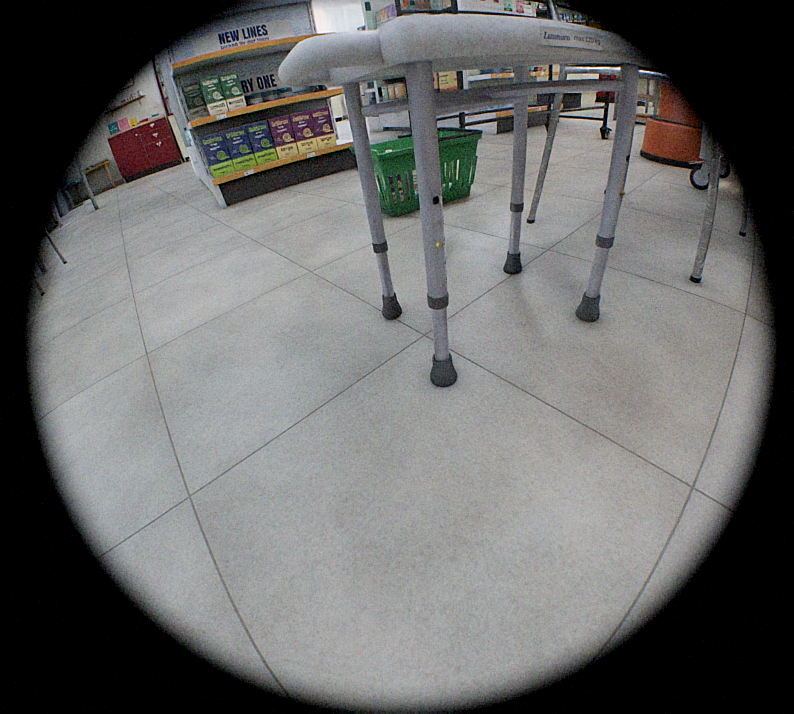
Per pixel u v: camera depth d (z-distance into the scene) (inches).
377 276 32.52
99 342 30.59
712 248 28.93
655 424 15.81
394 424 18.32
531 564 12.03
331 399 20.44
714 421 15.17
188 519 15.17
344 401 20.17
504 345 22.17
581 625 10.01
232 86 58.55
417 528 13.83
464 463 15.94
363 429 18.34
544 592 11.17
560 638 9.83
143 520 15.22
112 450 19.16
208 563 13.40
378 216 21.64
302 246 41.86
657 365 18.81
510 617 10.72
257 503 15.58
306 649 10.59
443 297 16.31
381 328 25.60
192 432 19.70
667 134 52.23
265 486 16.29
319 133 71.23
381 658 10.20
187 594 12.30
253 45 55.91
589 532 12.55
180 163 217.85
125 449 19.14
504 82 102.36
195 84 56.03
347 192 60.90
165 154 207.70
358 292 30.53
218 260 42.75
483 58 11.44
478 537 13.18
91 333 32.51
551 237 34.36
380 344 24.06
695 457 13.98
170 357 26.51
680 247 29.68
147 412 21.60
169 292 37.20
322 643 10.74
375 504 14.92
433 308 16.72
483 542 12.99
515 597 11.22
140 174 206.18
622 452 15.01
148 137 196.16
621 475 14.15
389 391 20.31
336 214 50.71
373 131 151.17
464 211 43.96
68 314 38.23
